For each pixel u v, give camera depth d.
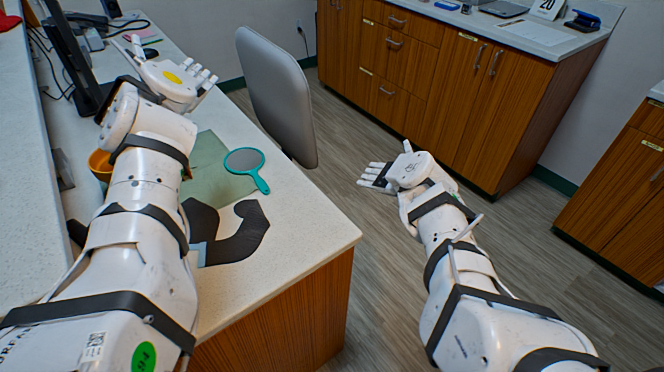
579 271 1.612
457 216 0.520
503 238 1.750
